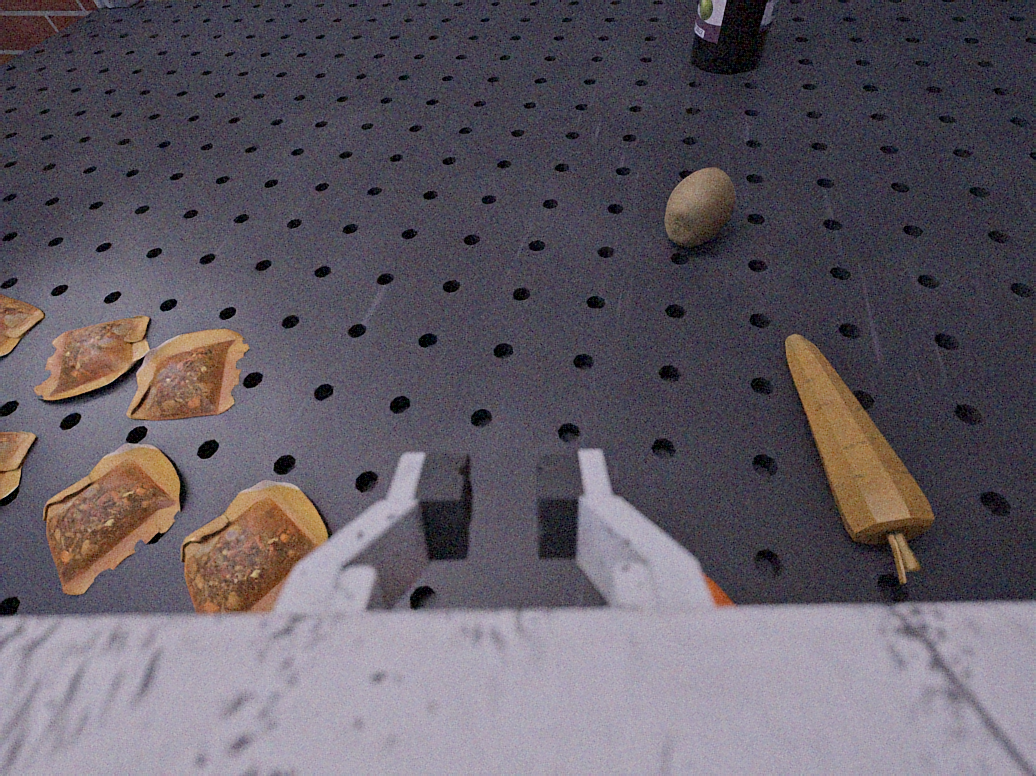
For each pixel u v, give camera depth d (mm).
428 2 648
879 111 419
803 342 272
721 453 255
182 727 52
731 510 238
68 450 291
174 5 727
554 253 352
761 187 375
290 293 352
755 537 230
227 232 399
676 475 251
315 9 668
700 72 482
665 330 304
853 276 316
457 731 51
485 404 285
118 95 566
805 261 327
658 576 77
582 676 56
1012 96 415
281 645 60
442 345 313
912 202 351
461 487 98
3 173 485
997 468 239
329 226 392
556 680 56
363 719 53
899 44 480
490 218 381
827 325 296
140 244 400
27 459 290
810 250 333
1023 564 214
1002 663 56
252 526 246
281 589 234
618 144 424
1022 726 51
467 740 51
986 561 216
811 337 292
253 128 494
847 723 51
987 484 235
